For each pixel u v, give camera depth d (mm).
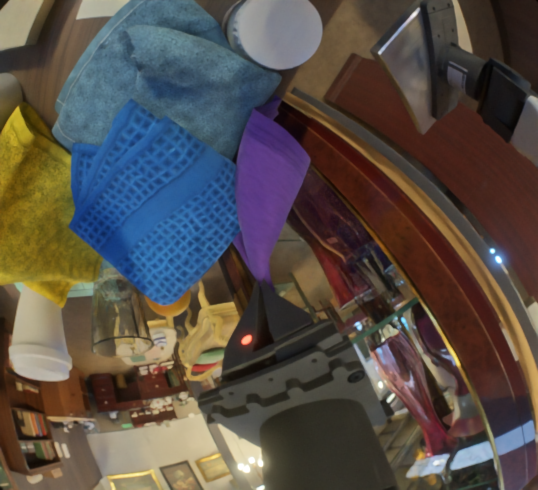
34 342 120
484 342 100
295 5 78
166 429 3212
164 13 67
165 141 118
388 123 735
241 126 158
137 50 65
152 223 161
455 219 440
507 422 60
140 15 62
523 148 97
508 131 108
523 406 54
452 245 150
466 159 512
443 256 134
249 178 157
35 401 990
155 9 63
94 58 69
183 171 139
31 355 109
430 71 173
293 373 82
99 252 153
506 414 65
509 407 65
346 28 661
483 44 700
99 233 148
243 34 88
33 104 69
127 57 79
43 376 131
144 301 1736
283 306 120
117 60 78
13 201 83
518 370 71
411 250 155
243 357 96
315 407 78
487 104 122
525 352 131
